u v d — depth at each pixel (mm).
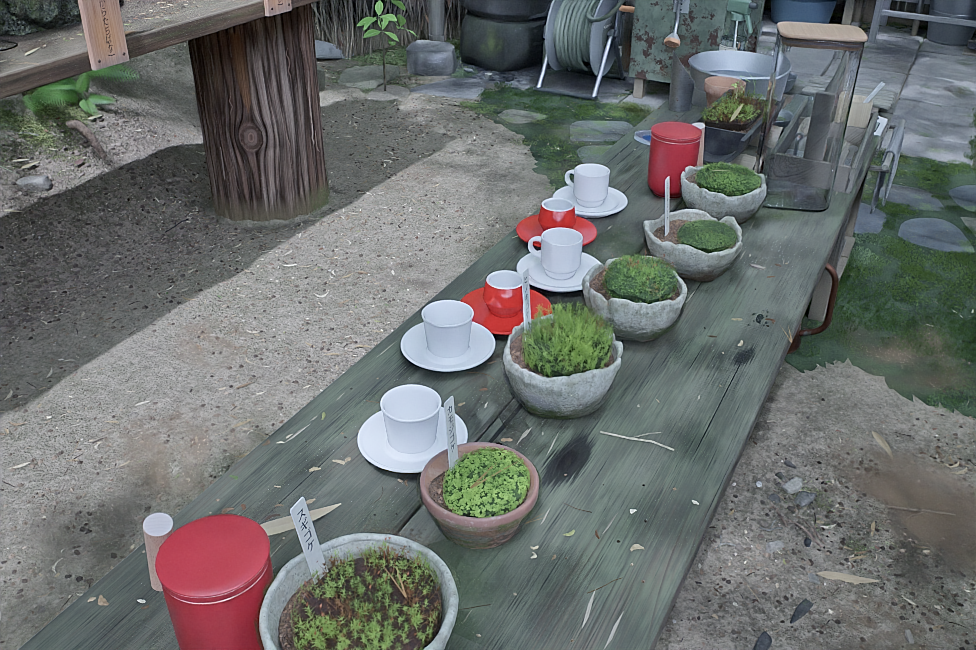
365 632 651
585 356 989
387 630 649
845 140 1815
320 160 2673
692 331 1210
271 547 864
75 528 1572
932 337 2138
